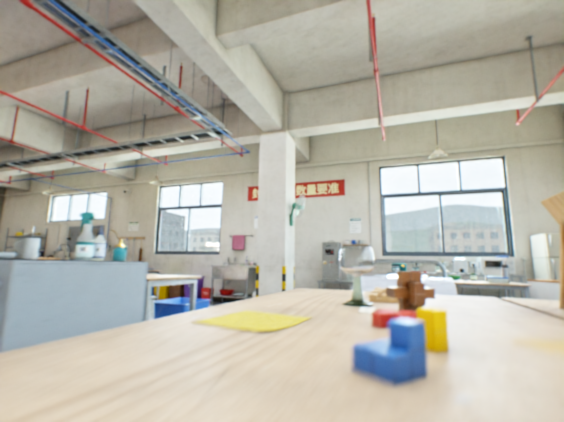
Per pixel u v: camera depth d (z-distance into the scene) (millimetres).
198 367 305
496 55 4561
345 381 275
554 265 4781
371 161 6730
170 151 6722
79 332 1510
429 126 6415
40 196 10474
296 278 6936
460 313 696
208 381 269
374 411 219
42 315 1357
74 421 198
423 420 208
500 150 5901
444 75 4769
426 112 4823
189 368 301
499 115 5993
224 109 5900
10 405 219
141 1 2861
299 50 4539
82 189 9800
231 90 4312
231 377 279
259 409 219
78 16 2590
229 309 691
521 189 5692
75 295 1499
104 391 245
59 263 1432
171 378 275
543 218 5513
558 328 542
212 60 3679
